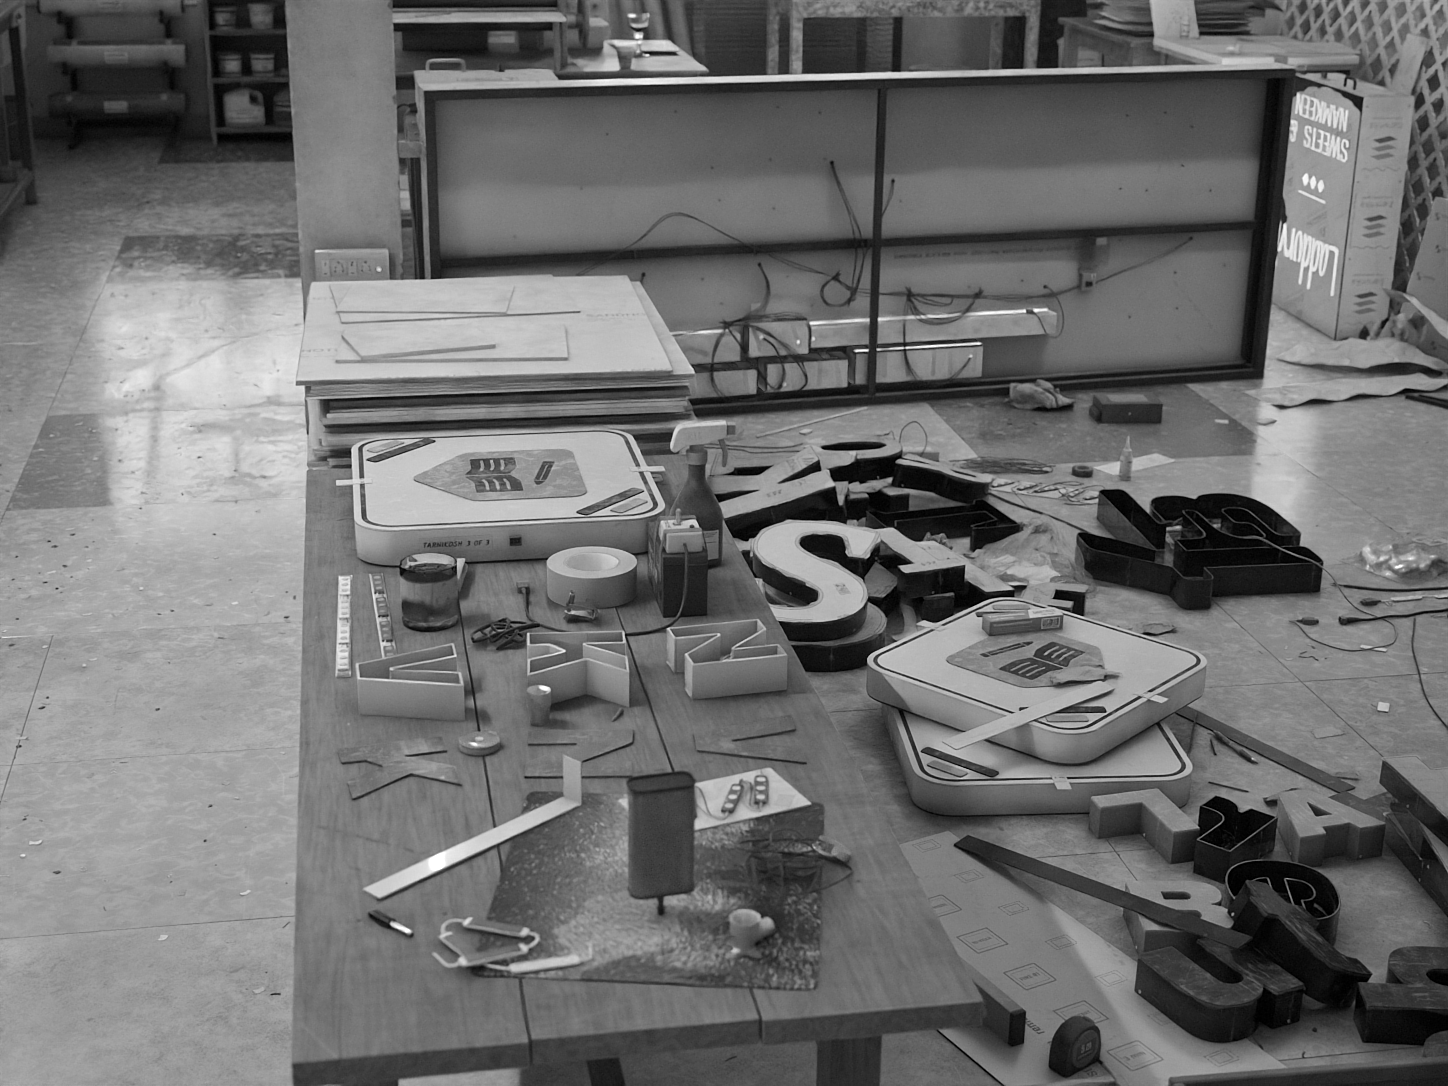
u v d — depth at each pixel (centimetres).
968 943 309.9
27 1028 286.5
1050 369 603.5
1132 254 598.3
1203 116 589.9
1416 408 584.9
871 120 563.5
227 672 401.7
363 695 264.4
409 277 724.7
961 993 205.6
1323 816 337.6
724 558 320.7
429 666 269.4
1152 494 510.4
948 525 476.9
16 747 369.5
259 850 335.0
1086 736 352.0
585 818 239.0
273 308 679.6
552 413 447.4
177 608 432.4
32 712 383.4
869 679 377.9
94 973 299.9
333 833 235.3
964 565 429.2
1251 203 603.2
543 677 267.1
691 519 300.1
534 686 263.4
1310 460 538.0
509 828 236.0
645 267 560.0
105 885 323.8
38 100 990.1
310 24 514.7
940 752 357.5
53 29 980.5
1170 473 526.3
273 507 493.3
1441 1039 277.4
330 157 526.4
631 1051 199.8
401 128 1023.6
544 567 316.1
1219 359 617.7
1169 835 333.6
